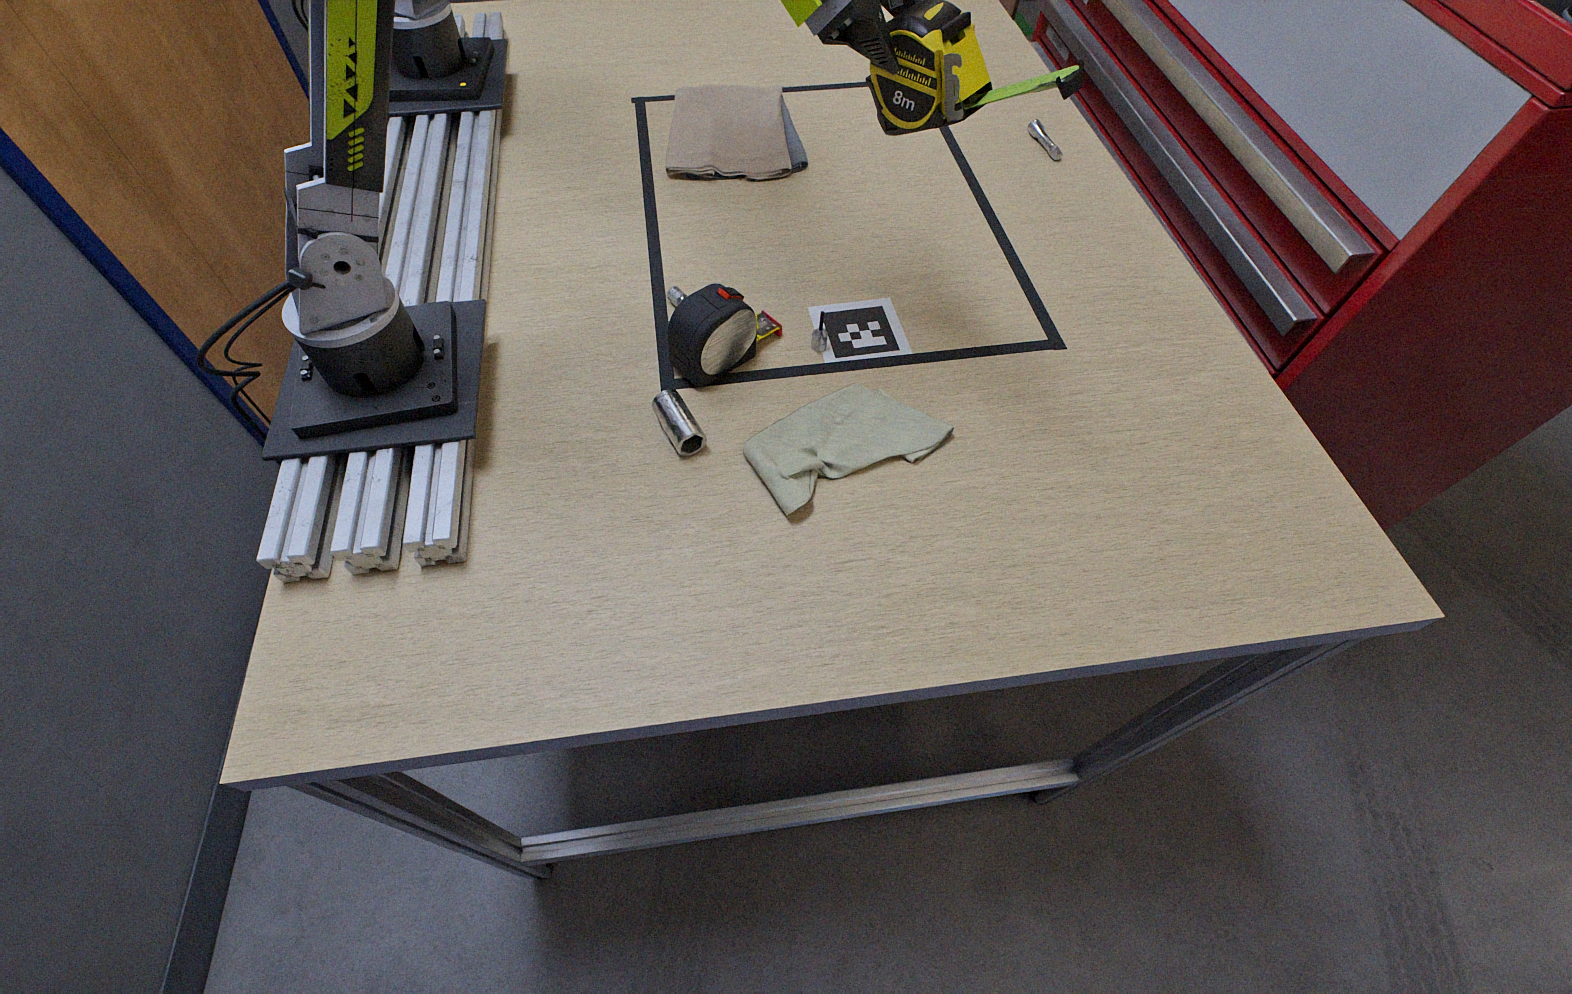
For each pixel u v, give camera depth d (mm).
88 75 1121
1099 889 1250
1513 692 1440
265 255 1557
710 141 927
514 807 1322
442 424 642
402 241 791
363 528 591
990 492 659
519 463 677
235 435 1404
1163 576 613
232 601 1345
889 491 660
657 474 670
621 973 1183
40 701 944
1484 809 1321
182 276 1288
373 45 455
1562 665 1471
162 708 1150
